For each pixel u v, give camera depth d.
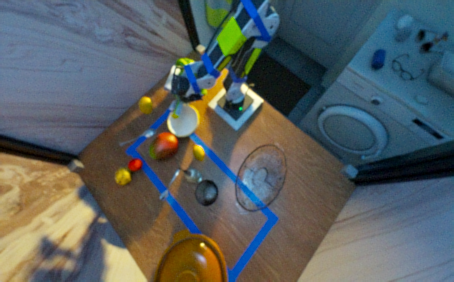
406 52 0.932
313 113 1.398
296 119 1.761
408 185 0.472
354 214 0.584
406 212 0.421
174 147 0.705
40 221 0.485
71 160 0.754
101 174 0.765
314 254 0.623
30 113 0.571
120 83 0.749
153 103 0.862
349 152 1.343
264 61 1.994
